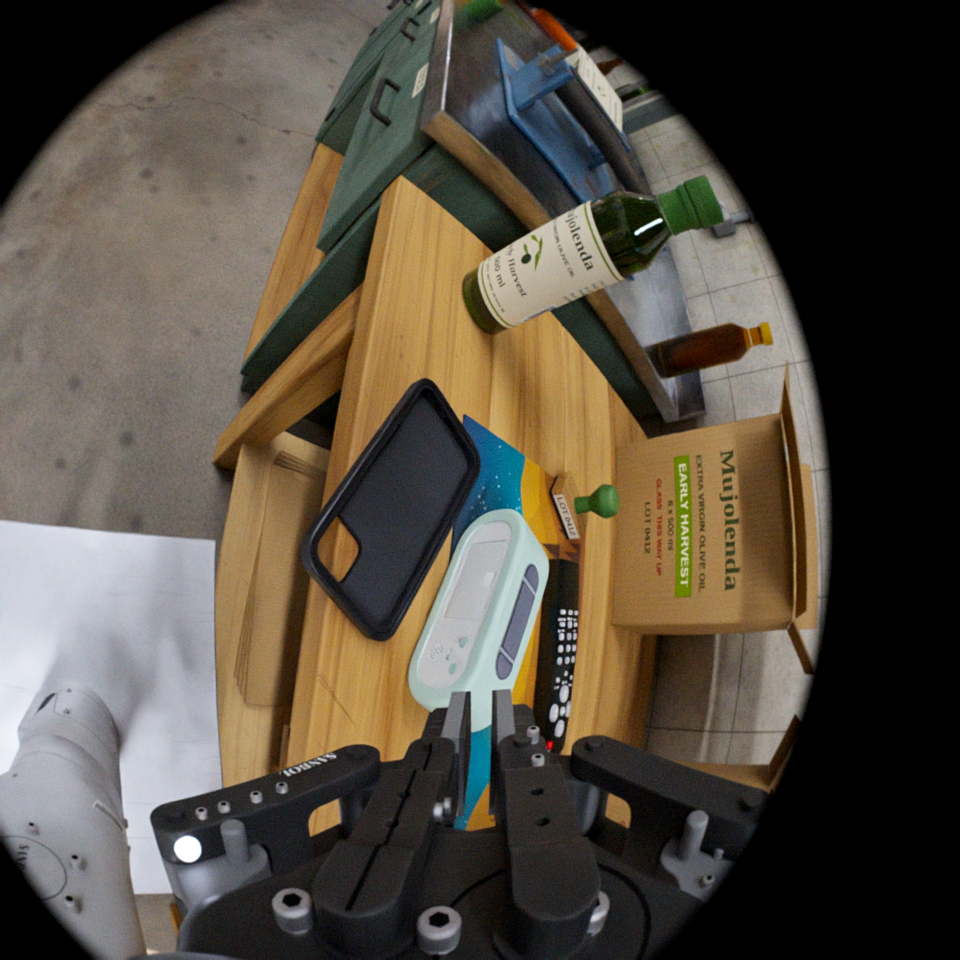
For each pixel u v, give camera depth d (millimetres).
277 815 77
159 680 355
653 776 64
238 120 1063
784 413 304
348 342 479
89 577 323
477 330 394
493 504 381
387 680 306
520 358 433
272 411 687
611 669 527
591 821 78
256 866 66
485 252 419
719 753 498
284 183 1165
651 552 492
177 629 371
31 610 283
